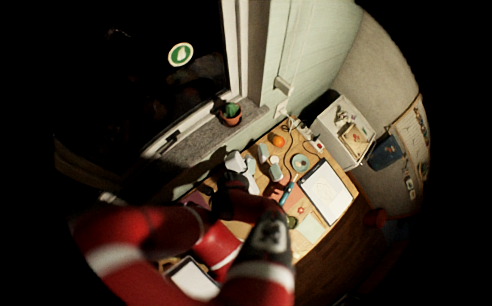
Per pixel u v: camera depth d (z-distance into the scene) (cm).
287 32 32.2
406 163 66.2
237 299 9.1
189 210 32.0
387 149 80.9
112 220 9.0
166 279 8.1
